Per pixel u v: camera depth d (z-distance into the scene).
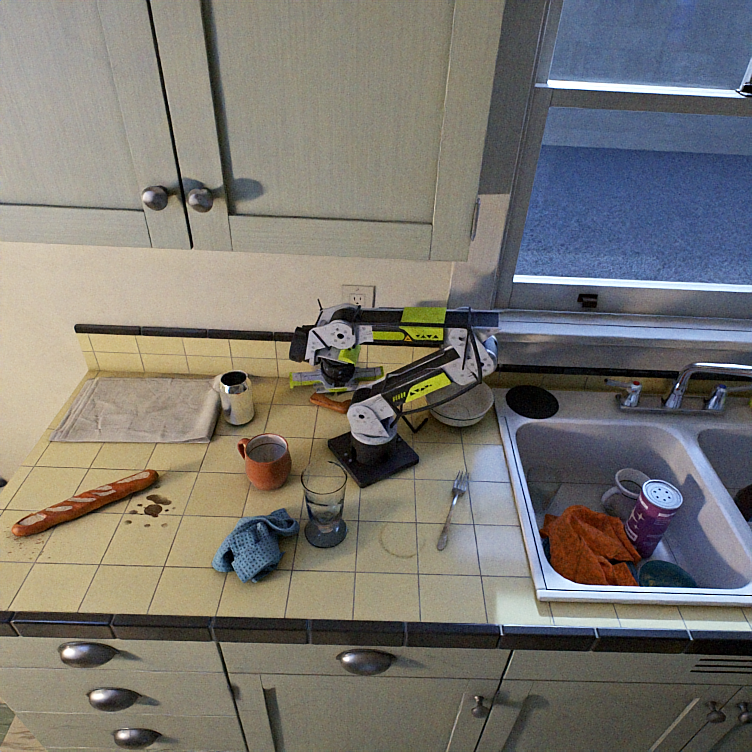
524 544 1.029
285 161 0.774
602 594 0.943
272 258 1.205
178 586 0.931
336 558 0.987
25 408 1.470
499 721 1.146
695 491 1.186
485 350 0.949
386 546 1.012
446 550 1.011
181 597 0.916
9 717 1.569
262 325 1.310
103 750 1.248
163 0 0.654
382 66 0.702
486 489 1.130
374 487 1.120
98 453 1.157
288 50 0.692
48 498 1.061
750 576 0.995
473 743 1.218
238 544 0.946
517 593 0.950
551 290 1.308
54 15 0.670
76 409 1.254
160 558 0.971
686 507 1.210
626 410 1.317
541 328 1.280
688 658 0.980
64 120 0.742
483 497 1.113
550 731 1.197
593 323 1.309
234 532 0.973
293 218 0.817
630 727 1.183
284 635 0.889
